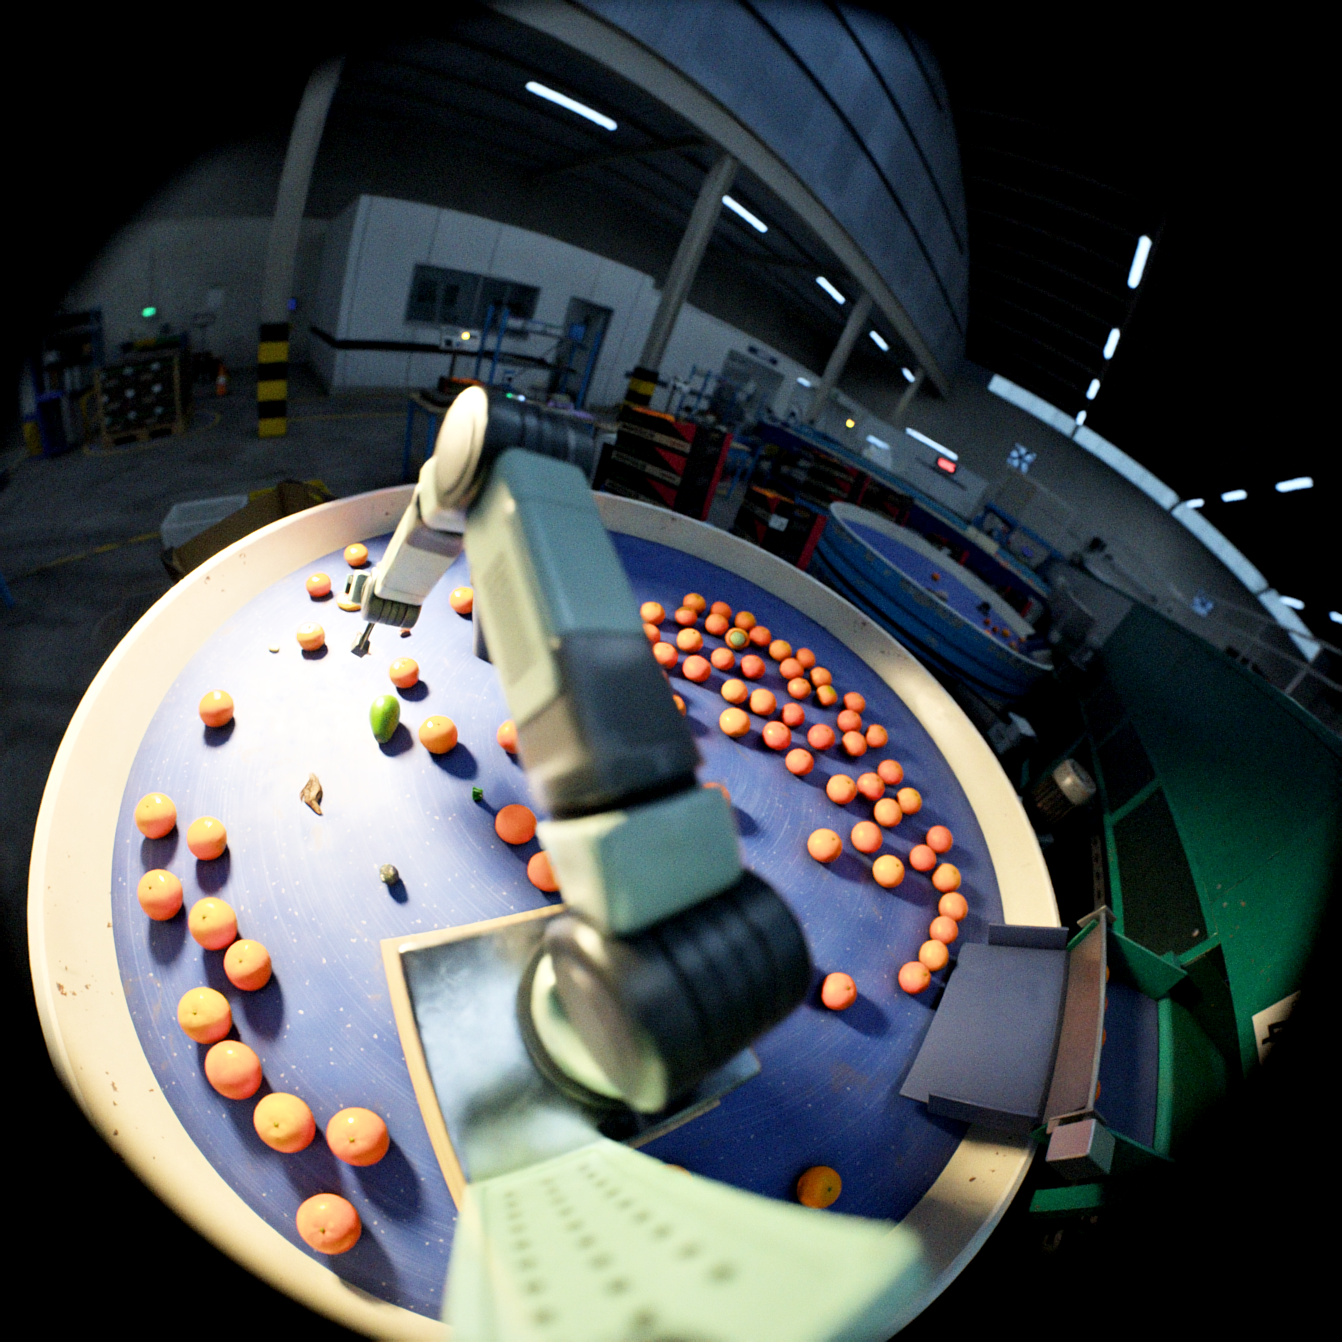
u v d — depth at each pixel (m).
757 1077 0.478
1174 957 0.408
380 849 0.558
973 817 1.065
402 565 0.416
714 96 2.778
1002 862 0.930
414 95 2.782
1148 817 0.807
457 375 5.858
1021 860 0.882
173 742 0.503
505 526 0.241
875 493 3.879
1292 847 0.286
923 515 5.029
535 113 3.675
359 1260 0.171
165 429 2.822
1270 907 0.278
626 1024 0.156
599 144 4.692
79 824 0.297
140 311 3.189
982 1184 0.309
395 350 4.914
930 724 1.319
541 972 0.261
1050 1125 0.263
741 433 13.010
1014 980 0.555
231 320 4.695
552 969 0.229
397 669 0.751
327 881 0.492
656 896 0.192
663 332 5.685
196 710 0.561
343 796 0.590
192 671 0.605
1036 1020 0.457
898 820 0.897
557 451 0.282
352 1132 0.260
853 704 1.194
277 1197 0.186
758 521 2.210
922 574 3.086
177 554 0.820
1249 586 7.689
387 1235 0.208
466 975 0.294
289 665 0.714
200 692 0.587
